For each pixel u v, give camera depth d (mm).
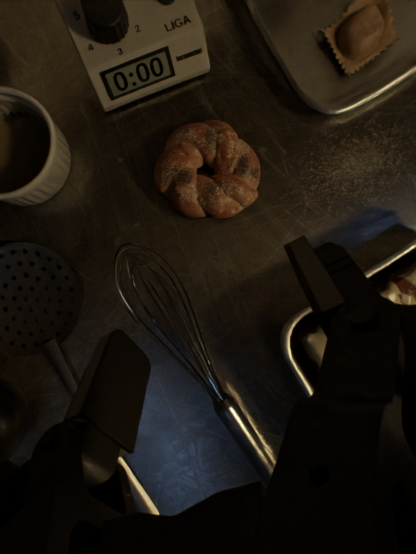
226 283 310
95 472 84
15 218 301
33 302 301
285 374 314
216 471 315
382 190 312
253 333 312
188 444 313
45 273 298
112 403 98
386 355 50
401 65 307
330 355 56
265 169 308
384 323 55
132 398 107
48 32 297
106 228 304
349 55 298
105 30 247
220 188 280
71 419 89
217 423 313
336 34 300
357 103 289
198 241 308
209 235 308
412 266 278
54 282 299
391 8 306
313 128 308
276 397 314
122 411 100
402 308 61
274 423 315
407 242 314
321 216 311
